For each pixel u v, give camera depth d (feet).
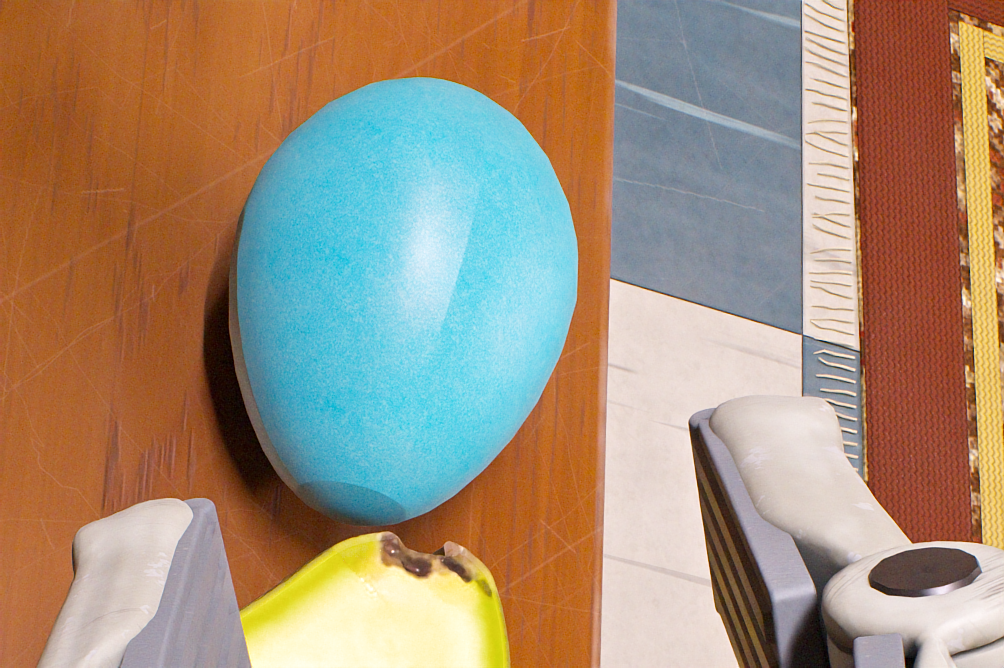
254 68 1.529
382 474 1.345
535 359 1.369
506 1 1.638
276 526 1.448
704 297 5.377
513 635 1.505
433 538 1.497
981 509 5.572
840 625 0.611
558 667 1.514
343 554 1.318
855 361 5.533
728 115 5.555
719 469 0.721
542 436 1.556
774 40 5.684
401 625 1.323
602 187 1.634
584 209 1.621
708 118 5.524
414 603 1.330
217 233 1.484
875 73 5.788
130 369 1.431
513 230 1.343
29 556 1.369
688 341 5.322
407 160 1.333
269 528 1.446
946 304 5.693
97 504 1.398
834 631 0.615
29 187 1.432
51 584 1.371
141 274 1.451
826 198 5.611
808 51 5.726
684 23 5.568
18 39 1.456
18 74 1.449
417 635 1.326
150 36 1.499
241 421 1.456
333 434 1.336
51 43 1.465
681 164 5.450
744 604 0.683
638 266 5.314
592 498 1.561
